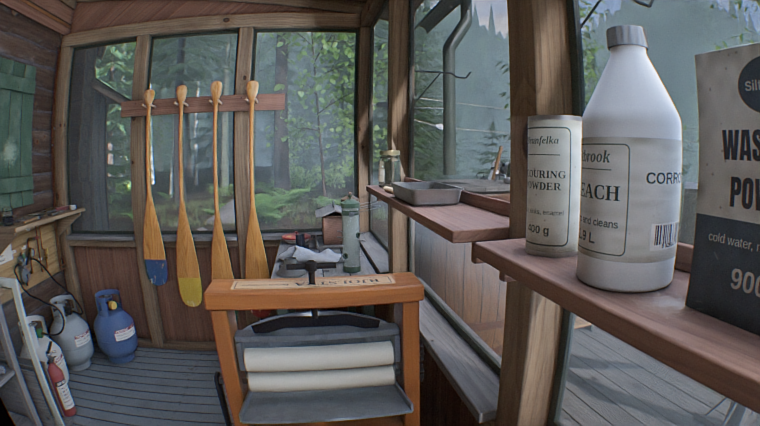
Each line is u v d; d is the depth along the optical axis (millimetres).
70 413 1274
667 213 329
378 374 751
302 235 2151
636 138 326
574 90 604
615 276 343
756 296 218
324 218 2226
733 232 246
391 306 1698
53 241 1907
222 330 645
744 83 228
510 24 659
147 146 2116
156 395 1734
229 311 668
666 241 331
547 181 482
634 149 328
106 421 1362
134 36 2100
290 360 700
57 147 1973
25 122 1521
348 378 733
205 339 2436
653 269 331
